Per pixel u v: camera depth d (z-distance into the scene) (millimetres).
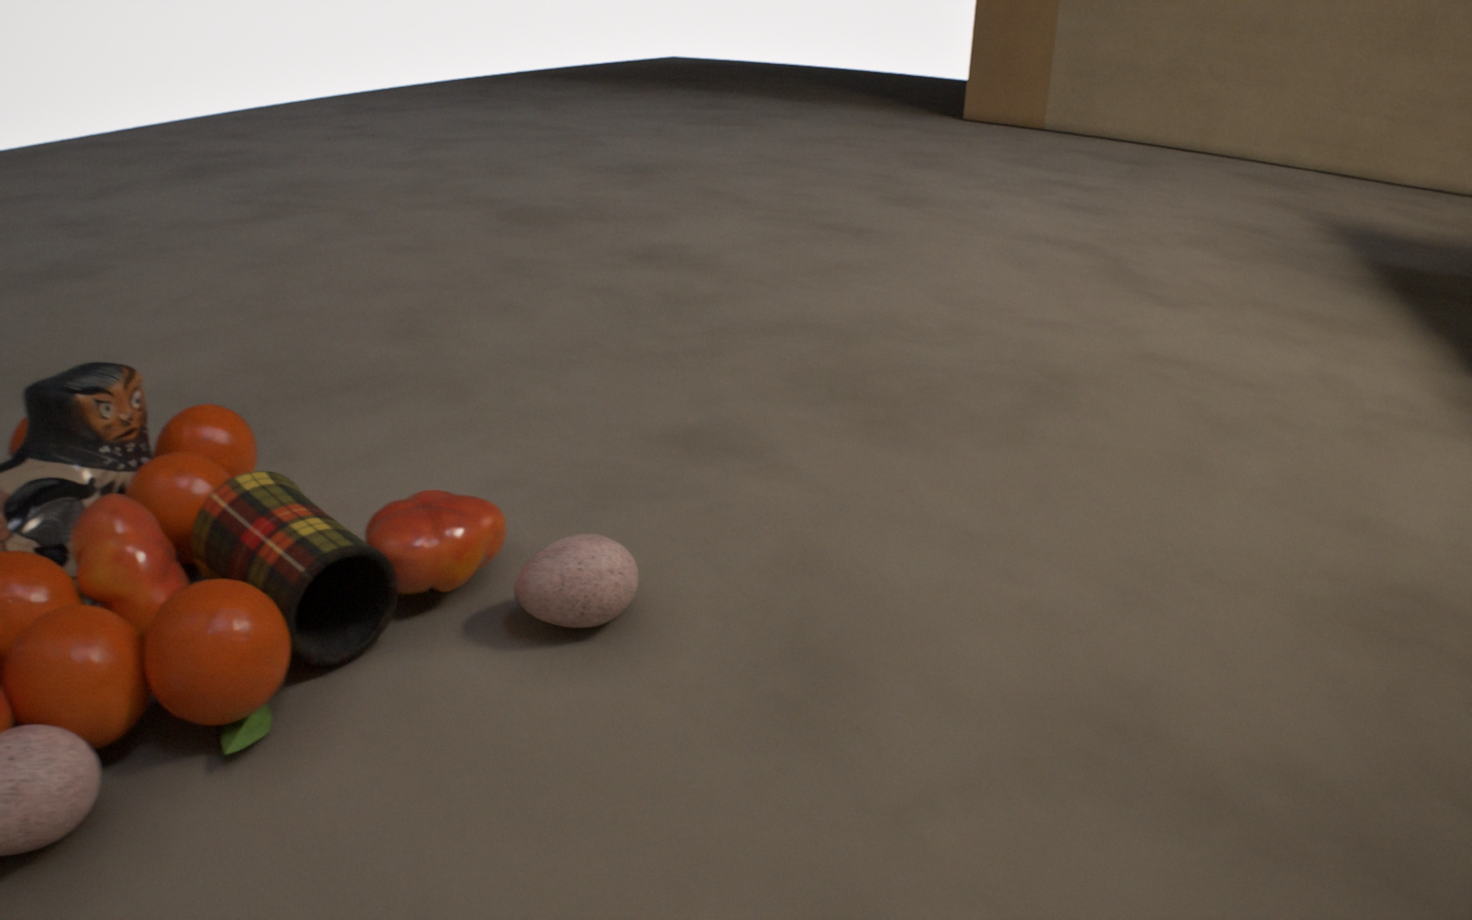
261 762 495
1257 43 2998
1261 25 2970
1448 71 2788
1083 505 797
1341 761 514
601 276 1362
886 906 431
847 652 610
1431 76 2814
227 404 922
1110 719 553
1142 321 1289
